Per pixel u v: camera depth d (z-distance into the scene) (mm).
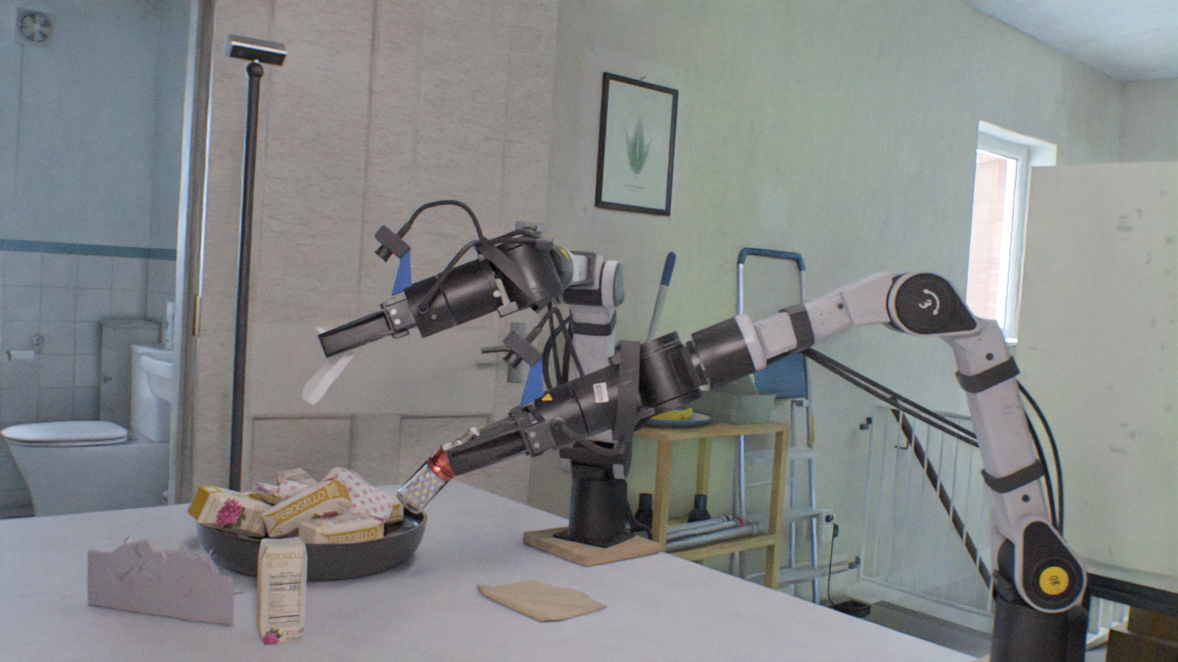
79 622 1024
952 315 914
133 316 4681
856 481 3968
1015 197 5013
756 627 1157
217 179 2121
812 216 3644
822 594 3838
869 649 1103
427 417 2403
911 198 4074
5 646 945
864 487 4010
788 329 950
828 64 3640
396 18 2285
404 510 1424
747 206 3401
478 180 2425
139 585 1059
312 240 2240
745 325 953
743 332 950
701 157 3233
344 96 2251
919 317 916
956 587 4591
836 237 3751
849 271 3823
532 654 1031
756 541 2991
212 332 2139
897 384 4111
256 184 2161
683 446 3283
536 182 2489
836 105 3690
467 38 2384
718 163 3289
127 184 4627
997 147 4828
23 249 4344
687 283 3235
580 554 1367
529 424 916
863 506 4016
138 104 4629
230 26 2109
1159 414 1786
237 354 1548
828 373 3784
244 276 1542
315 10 2205
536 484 2886
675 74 3127
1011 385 931
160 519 1453
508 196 2455
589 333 1355
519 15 2433
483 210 2437
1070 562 915
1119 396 1831
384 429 2344
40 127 4359
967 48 4286
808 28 3548
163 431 4041
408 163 2325
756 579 3352
